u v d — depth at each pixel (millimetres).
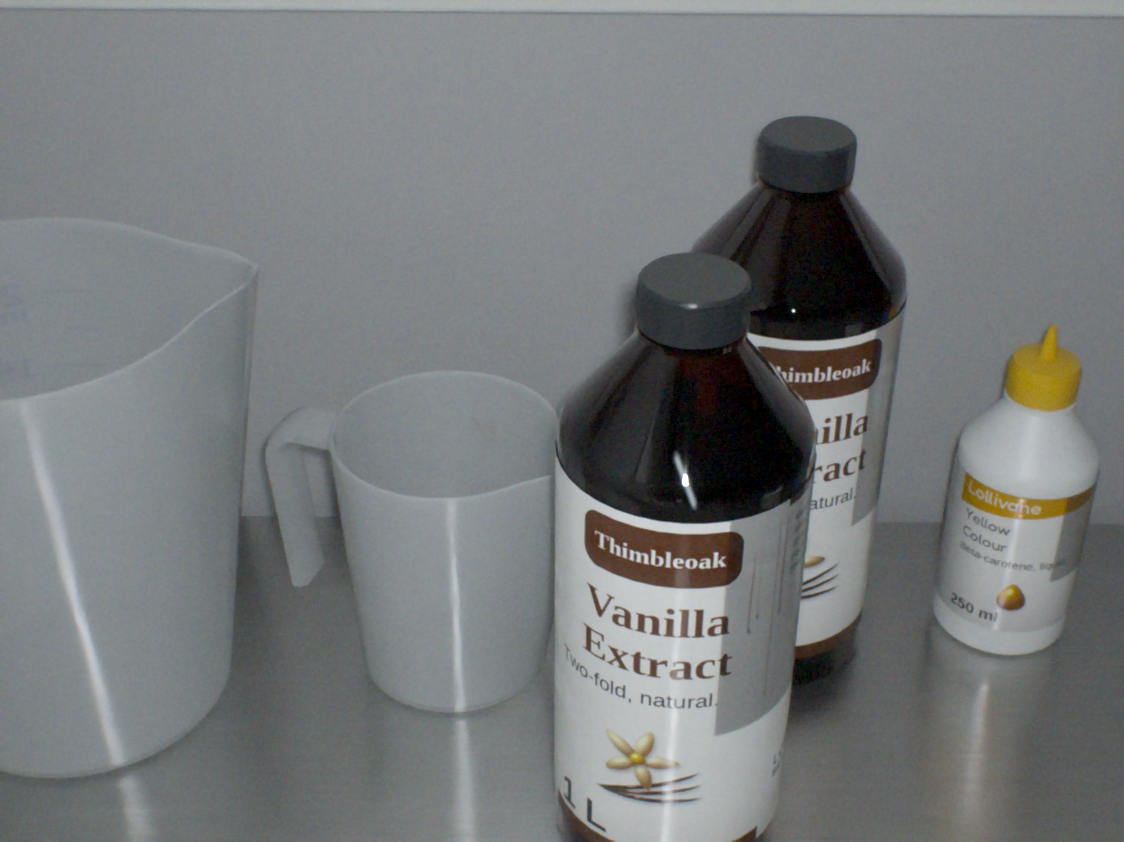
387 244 748
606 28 691
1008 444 685
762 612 548
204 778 667
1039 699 709
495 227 743
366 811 653
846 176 612
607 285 759
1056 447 680
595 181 730
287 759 676
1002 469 684
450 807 655
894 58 697
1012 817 652
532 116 713
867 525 684
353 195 735
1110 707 705
